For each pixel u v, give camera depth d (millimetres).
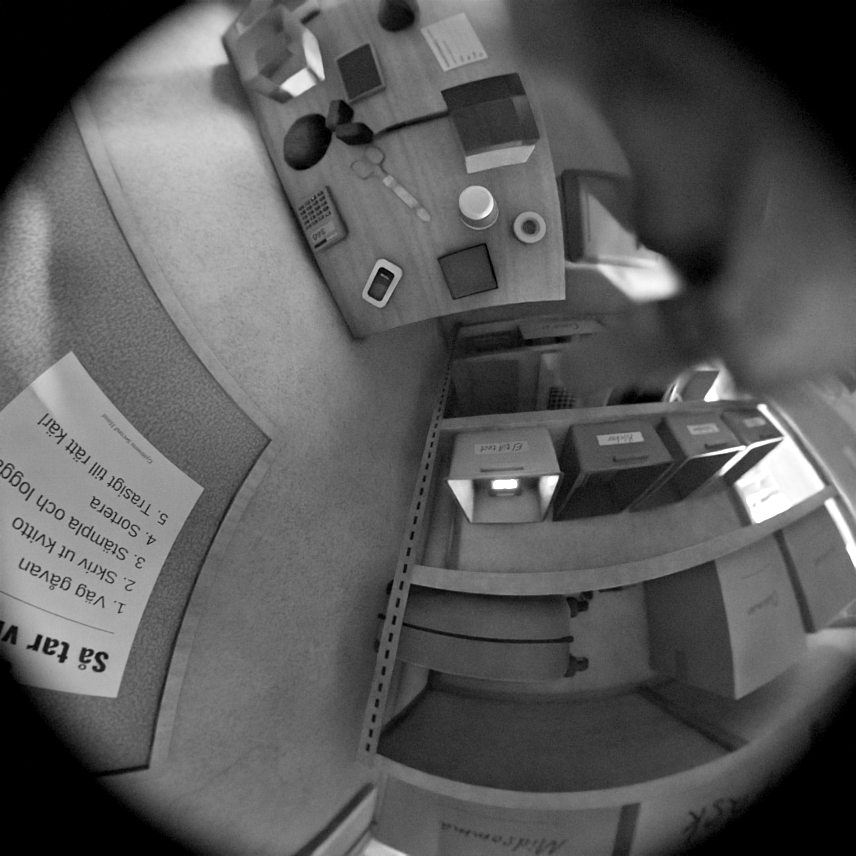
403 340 754
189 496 128
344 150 151
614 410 490
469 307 379
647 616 313
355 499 443
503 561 683
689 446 334
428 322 1072
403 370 742
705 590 162
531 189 190
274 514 247
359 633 344
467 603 339
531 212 211
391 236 286
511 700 304
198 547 122
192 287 121
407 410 755
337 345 416
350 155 161
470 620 309
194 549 117
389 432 622
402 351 742
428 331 1060
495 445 560
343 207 239
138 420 80
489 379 897
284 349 285
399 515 629
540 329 1012
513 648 247
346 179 197
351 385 463
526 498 792
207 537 137
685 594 214
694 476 446
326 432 380
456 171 187
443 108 98
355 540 418
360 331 451
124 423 65
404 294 375
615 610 408
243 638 127
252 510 214
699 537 397
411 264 327
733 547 136
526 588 292
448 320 1284
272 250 222
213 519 150
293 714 108
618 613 396
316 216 238
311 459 338
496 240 272
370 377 540
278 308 263
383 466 573
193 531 122
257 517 219
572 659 201
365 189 215
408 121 115
